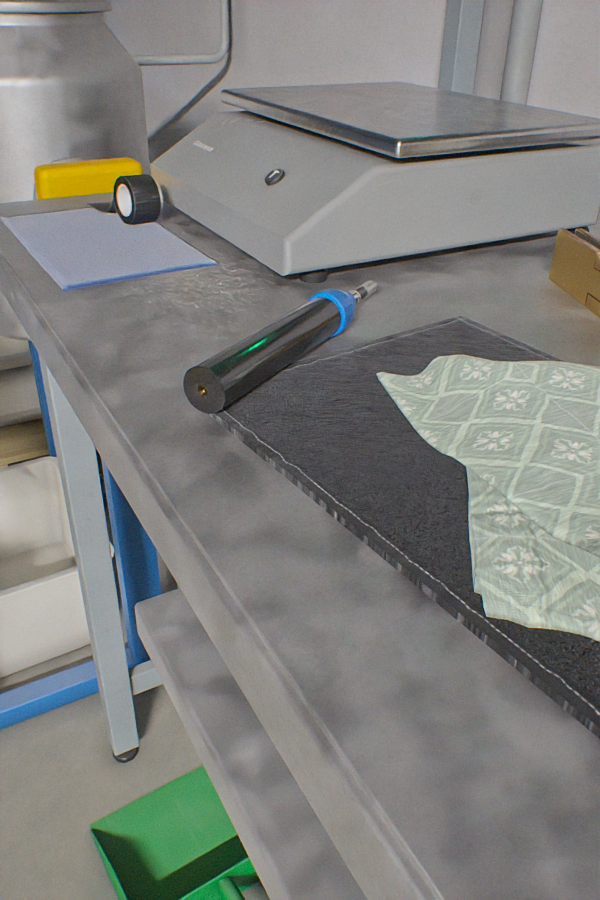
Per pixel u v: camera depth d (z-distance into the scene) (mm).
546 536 297
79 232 681
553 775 223
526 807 214
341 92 766
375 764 225
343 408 405
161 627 399
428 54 1014
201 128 759
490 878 197
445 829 208
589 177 662
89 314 522
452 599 280
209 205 653
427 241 608
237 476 355
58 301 542
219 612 296
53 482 1572
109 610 1015
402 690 249
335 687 249
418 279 598
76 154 987
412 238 599
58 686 1255
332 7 1178
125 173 861
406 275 606
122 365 454
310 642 266
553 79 846
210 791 1138
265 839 301
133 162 867
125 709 1122
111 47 1004
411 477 349
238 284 580
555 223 669
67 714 1255
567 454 333
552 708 244
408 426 389
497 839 206
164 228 701
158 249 642
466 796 217
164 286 573
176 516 332
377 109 667
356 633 270
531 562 283
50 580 1242
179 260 619
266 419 393
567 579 275
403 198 576
